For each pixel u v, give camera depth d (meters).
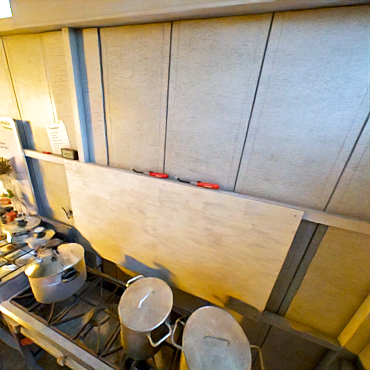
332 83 0.622
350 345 0.874
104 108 0.994
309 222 0.801
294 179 0.765
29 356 1.127
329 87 0.628
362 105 0.613
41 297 0.929
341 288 0.847
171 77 0.809
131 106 0.928
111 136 1.038
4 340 1.257
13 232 1.206
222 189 0.898
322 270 0.852
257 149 0.779
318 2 0.533
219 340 0.707
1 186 1.565
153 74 0.833
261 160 0.788
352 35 0.568
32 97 1.161
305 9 0.586
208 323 0.768
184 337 0.704
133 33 0.805
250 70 0.695
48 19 0.851
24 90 1.167
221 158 0.848
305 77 0.642
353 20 0.557
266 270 0.892
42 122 1.205
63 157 1.178
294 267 0.898
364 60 0.576
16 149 1.307
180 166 0.941
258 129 0.752
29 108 1.205
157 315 0.744
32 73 1.095
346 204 0.727
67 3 0.791
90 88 0.971
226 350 0.678
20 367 1.253
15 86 1.184
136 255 1.217
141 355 0.754
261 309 0.985
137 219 1.100
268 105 0.711
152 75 0.836
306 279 0.896
